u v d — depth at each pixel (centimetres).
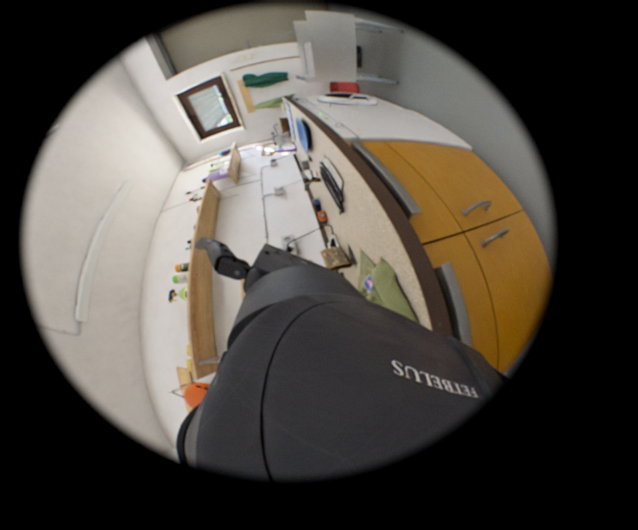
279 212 110.7
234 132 169.5
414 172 32.8
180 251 109.0
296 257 17.2
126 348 59.8
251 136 180.4
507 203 22.0
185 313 84.1
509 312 10.7
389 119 50.6
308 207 109.0
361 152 34.7
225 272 11.0
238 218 114.3
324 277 6.9
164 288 95.2
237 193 128.8
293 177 127.5
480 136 30.5
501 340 8.8
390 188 28.4
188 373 61.9
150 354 69.5
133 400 33.8
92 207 60.3
